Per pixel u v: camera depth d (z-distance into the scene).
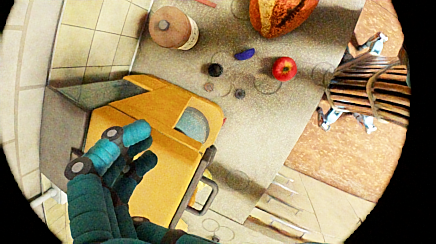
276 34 0.481
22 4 0.251
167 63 0.609
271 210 0.818
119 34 0.518
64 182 0.309
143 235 0.088
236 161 0.601
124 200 0.097
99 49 0.471
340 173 1.357
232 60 0.556
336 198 1.106
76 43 0.394
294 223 0.776
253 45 0.535
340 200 1.095
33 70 0.327
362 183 1.318
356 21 0.454
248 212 0.619
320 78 0.502
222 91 0.578
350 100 0.866
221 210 0.644
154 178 0.265
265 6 0.447
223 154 0.609
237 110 0.575
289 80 0.524
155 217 0.278
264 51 0.530
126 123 0.277
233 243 0.655
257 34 0.527
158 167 0.260
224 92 0.577
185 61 0.593
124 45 0.561
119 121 0.275
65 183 0.309
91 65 0.468
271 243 0.616
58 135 0.291
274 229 0.707
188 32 0.463
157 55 0.614
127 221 0.086
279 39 0.515
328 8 0.469
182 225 0.685
